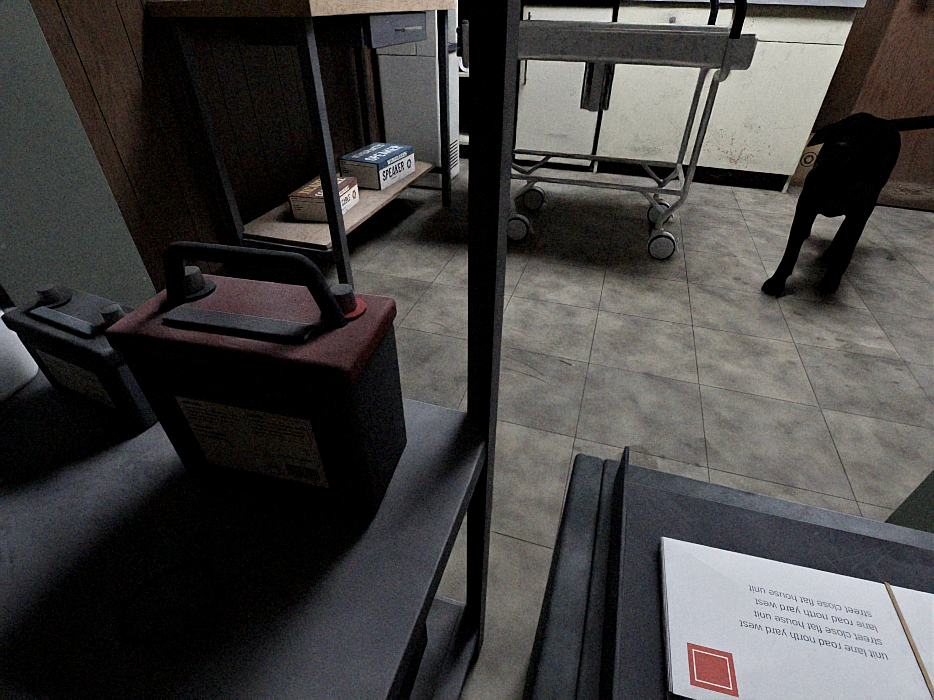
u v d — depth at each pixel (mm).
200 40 1380
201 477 388
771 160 2504
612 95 2559
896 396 1259
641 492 418
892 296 1690
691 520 395
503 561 888
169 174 1372
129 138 1237
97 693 271
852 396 1258
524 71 2628
